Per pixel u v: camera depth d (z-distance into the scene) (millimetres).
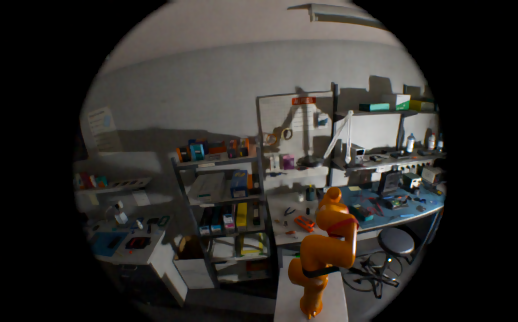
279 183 1599
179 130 1338
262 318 1346
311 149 1462
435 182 1296
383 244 1250
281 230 1184
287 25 860
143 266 1151
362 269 1652
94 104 1179
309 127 1382
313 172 1554
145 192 1541
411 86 1299
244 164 1496
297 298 857
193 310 1433
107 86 1141
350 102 1339
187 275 1550
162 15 548
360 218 1191
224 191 1344
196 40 934
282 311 801
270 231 1833
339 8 611
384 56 1195
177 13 570
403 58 1197
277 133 1385
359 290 1448
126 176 1461
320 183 1631
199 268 1512
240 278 1629
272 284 1650
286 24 845
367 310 1241
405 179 1498
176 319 1335
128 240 1315
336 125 1411
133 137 1327
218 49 1129
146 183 1370
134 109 1240
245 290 1613
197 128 1343
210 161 1096
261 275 1621
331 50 1173
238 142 1413
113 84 1143
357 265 1708
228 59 1161
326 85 1276
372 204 1317
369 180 1662
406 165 1573
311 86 1274
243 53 1152
